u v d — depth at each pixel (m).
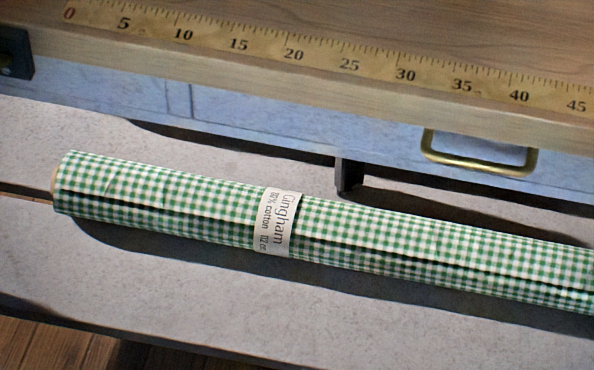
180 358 2.115
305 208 1.863
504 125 1.302
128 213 1.876
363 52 1.325
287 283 1.887
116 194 1.870
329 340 1.836
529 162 1.398
